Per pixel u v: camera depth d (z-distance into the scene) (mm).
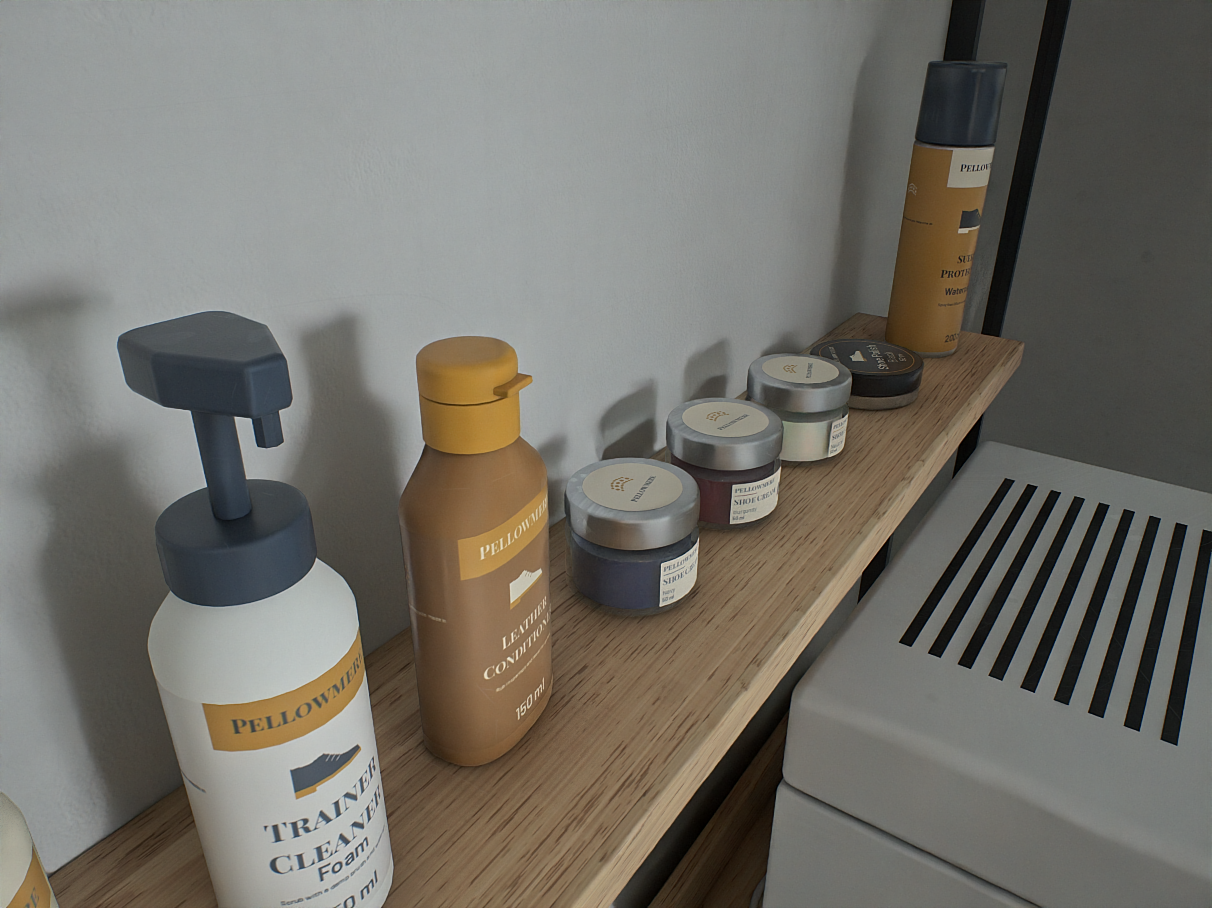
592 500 370
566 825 282
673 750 311
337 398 311
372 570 348
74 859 272
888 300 835
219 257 261
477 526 263
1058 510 632
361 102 288
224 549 191
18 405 225
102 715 267
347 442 320
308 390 300
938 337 655
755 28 492
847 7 587
